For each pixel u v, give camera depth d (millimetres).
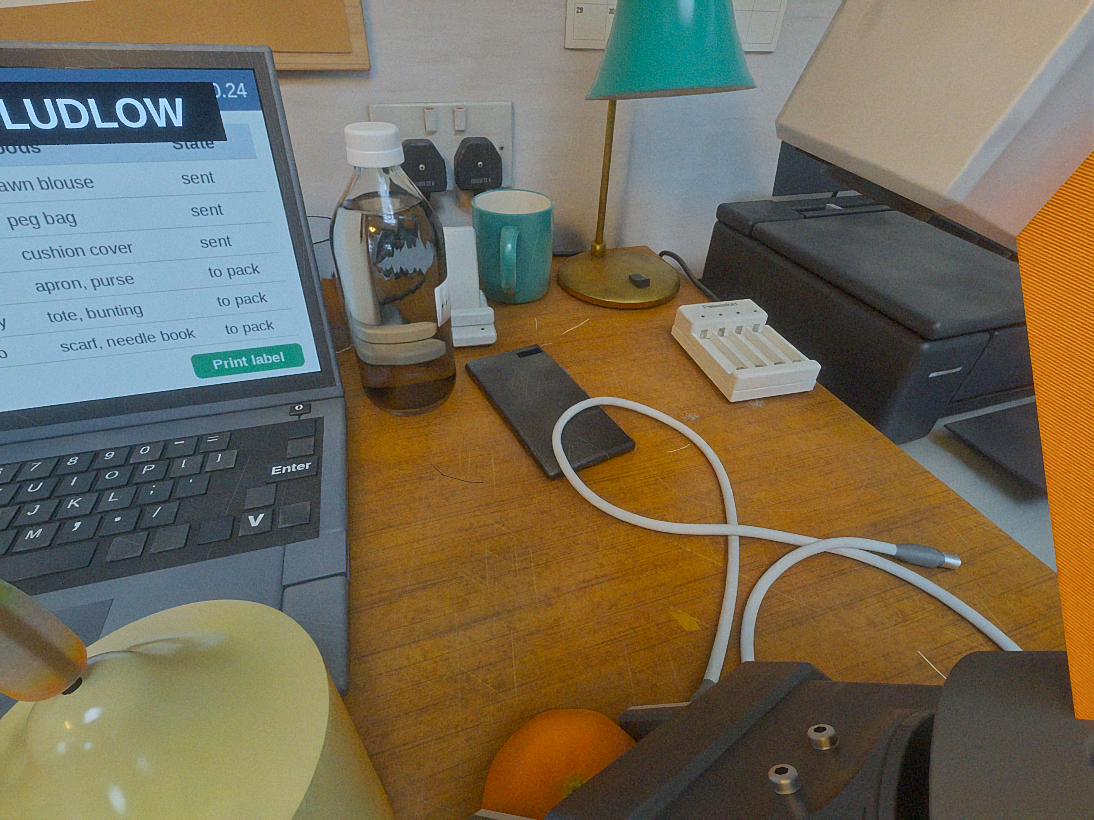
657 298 541
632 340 494
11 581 259
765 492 347
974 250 504
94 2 405
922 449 478
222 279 334
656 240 716
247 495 307
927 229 547
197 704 110
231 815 105
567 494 339
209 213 320
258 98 307
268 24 445
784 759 119
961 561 309
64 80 280
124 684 100
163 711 103
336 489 315
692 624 271
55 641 89
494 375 425
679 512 331
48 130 285
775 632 270
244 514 296
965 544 319
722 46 392
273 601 257
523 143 585
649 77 392
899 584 295
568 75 559
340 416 369
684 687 247
